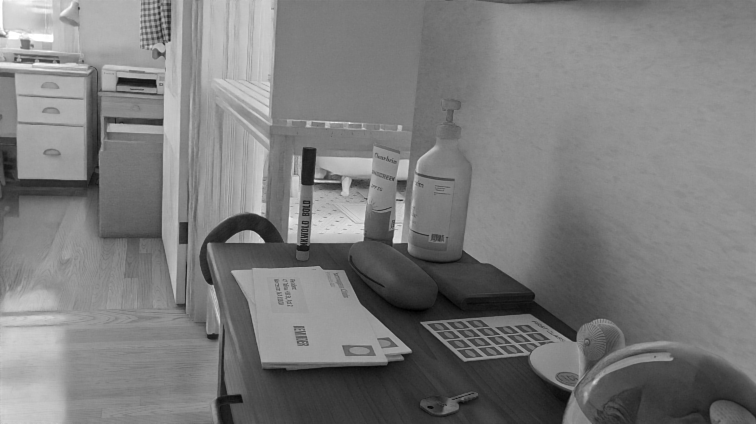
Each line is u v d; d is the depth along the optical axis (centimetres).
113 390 212.9
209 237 92.8
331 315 69.0
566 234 81.1
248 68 250.4
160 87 468.8
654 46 67.4
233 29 245.3
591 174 76.7
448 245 91.0
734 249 58.0
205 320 267.9
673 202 64.7
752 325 56.2
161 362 233.2
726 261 58.7
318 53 136.5
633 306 69.8
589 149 77.0
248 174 259.3
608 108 74.0
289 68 135.5
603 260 74.5
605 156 74.4
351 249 83.5
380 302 75.9
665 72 65.9
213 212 242.5
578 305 78.7
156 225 367.9
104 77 457.5
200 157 252.9
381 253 79.4
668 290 65.2
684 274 63.3
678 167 64.2
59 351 234.6
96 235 364.0
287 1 132.3
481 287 78.1
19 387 209.9
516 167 92.2
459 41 109.4
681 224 63.7
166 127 336.3
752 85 56.4
